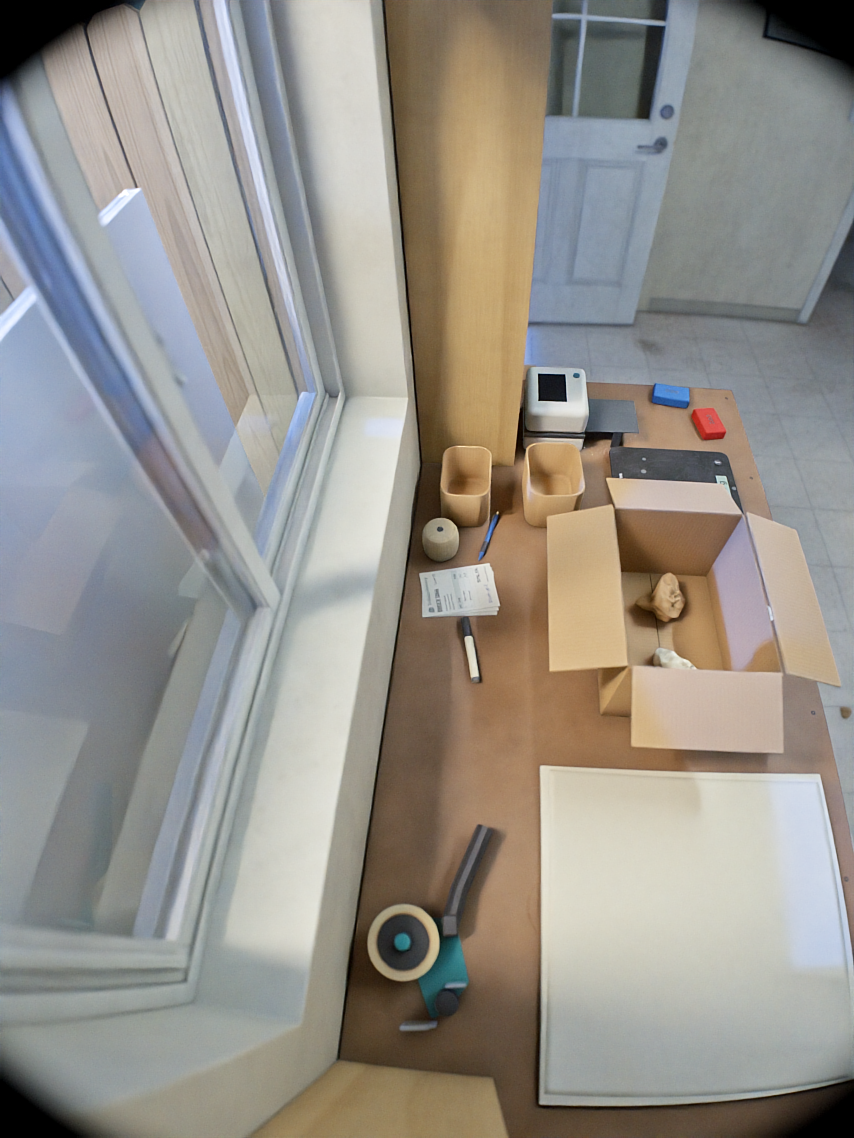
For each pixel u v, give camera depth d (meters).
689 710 0.813
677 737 0.806
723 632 1.041
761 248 2.826
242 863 0.664
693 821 0.886
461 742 0.988
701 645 1.060
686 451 1.316
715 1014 0.734
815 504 2.390
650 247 2.753
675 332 3.100
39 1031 0.324
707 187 2.614
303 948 0.611
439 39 0.677
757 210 2.666
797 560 0.956
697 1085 0.684
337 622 0.842
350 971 0.826
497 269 0.954
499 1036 0.747
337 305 0.958
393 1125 0.482
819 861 0.837
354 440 1.054
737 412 1.421
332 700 0.775
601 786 0.925
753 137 2.382
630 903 0.826
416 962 0.764
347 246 0.869
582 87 2.195
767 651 0.867
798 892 0.815
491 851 0.889
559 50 2.203
